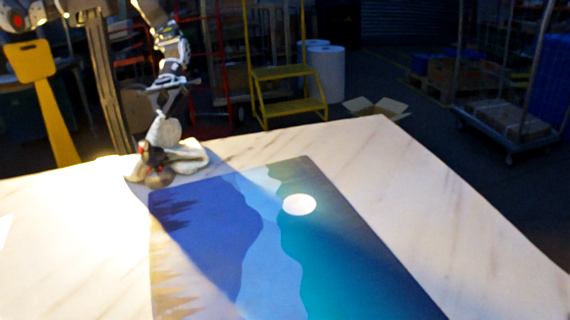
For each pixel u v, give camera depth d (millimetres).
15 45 1358
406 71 3494
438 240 447
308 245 461
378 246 449
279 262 434
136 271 416
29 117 2462
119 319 338
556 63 1904
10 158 2377
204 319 350
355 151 700
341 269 417
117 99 953
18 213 529
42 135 2588
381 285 386
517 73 4149
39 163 2250
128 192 597
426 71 3265
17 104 2370
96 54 857
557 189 1590
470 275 377
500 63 4700
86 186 619
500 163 1914
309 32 4834
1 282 378
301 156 691
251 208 544
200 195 582
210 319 350
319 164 660
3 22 567
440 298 354
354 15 5076
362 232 478
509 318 305
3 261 414
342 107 2876
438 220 486
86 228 496
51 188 614
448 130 2388
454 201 524
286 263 432
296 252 450
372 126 809
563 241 1227
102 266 419
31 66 1447
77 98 2638
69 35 2314
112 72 921
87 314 338
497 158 1973
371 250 443
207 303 372
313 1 5046
